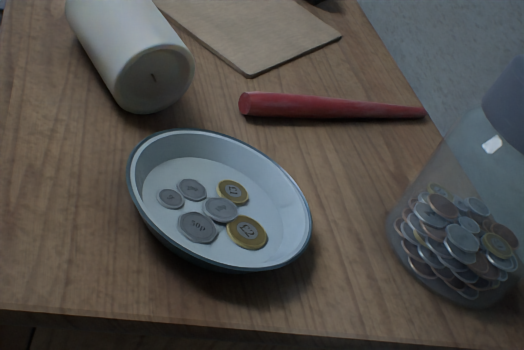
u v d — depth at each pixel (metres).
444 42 0.712
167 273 0.359
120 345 0.374
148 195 0.392
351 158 0.541
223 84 0.545
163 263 0.364
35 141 0.395
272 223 0.422
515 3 0.621
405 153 0.589
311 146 0.528
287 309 0.377
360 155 0.551
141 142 0.400
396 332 0.401
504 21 0.630
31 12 0.505
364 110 0.589
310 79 0.623
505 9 0.632
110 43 0.430
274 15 0.696
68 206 0.366
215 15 0.632
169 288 0.352
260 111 0.513
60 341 0.360
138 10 0.443
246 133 0.502
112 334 0.365
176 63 0.451
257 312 0.365
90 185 0.386
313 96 0.552
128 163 0.381
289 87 0.592
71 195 0.374
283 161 0.494
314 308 0.387
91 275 0.336
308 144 0.529
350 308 0.400
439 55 0.716
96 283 0.334
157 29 0.433
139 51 0.417
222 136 0.445
